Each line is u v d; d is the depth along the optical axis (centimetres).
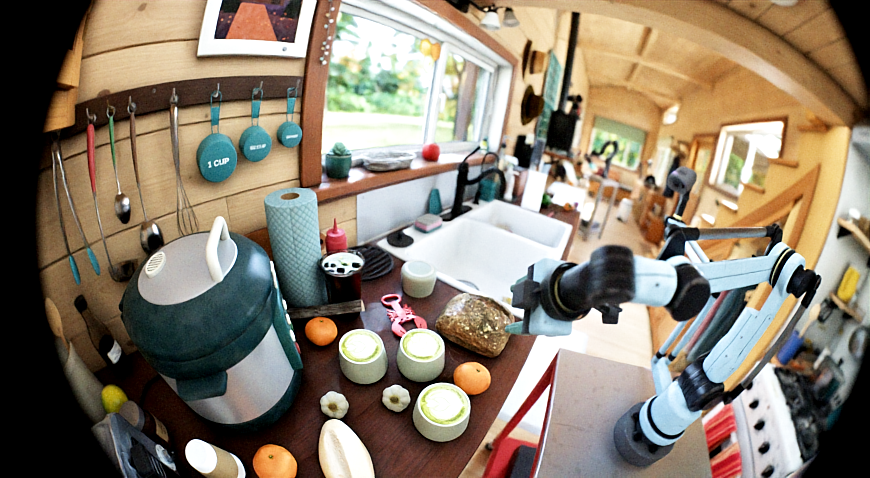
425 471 26.3
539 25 160.3
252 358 22.0
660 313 178.2
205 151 29.6
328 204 67.8
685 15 43.0
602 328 185.5
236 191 42.0
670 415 26.4
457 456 29.5
